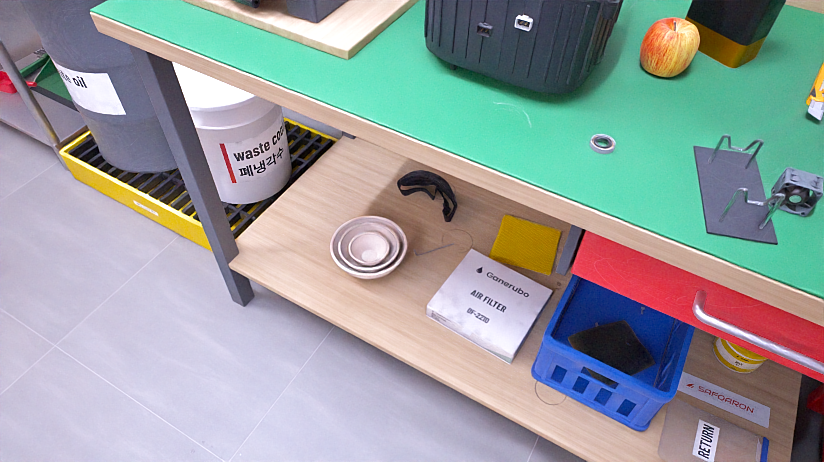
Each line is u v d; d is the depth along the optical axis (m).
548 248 1.480
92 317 1.559
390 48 0.866
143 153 1.702
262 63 0.834
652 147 0.727
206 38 0.875
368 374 1.463
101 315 1.563
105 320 1.553
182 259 1.694
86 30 1.397
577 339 1.275
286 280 1.408
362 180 1.643
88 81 1.509
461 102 0.781
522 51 0.729
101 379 1.441
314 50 0.859
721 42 0.839
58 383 1.432
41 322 1.546
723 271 0.620
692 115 0.772
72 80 1.529
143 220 1.792
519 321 1.290
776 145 0.734
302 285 1.399
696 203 0.663
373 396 1.425
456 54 0.784
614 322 1.320
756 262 0.608
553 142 0.730
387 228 1.430
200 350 1.499
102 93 1.535
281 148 1.641
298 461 1.318
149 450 1.328
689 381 1.250
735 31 0.815
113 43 1.437
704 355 1.294
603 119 0.763
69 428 1.358
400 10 0.919
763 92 0.809
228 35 0.882
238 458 1.320
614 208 0.656
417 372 1.470
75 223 1.779
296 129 1.914
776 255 0.615
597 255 0.745
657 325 1.329
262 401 1.411
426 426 1.377
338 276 1.419
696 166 0.702
